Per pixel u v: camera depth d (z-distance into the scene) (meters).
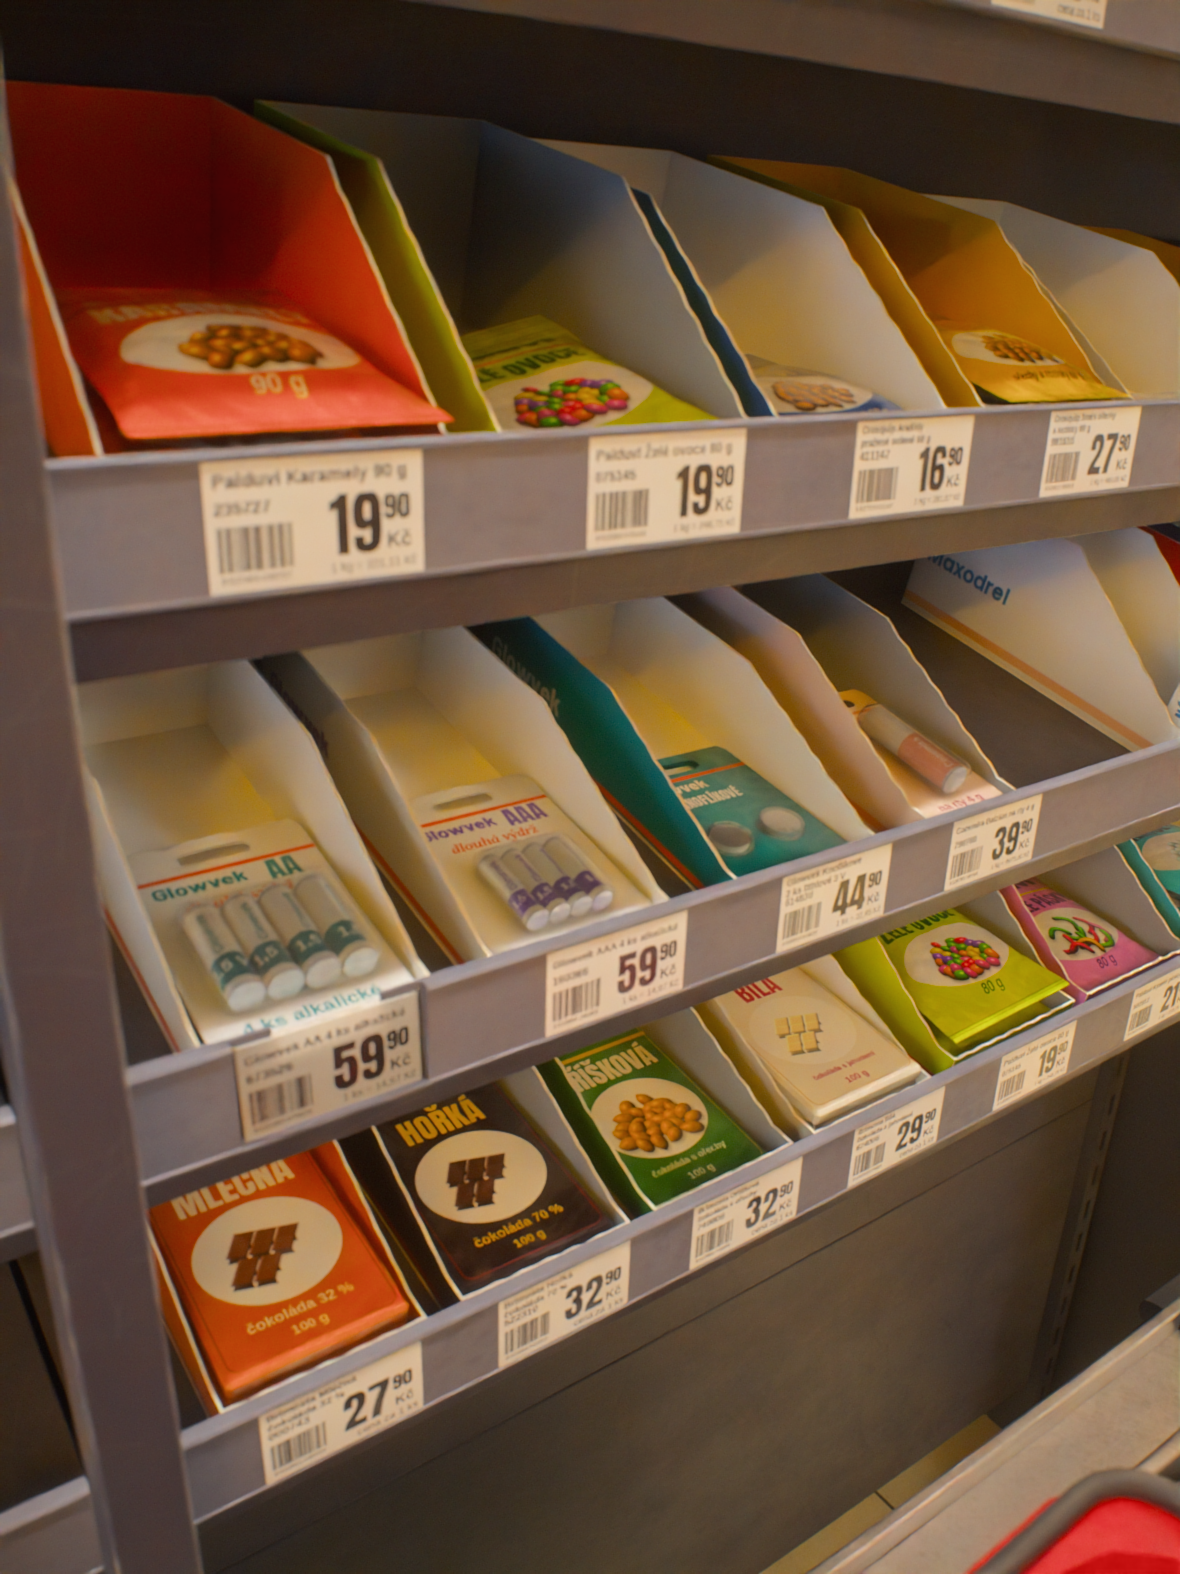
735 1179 0.613
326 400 0.397
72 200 0.522
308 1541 0.918
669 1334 1.094
